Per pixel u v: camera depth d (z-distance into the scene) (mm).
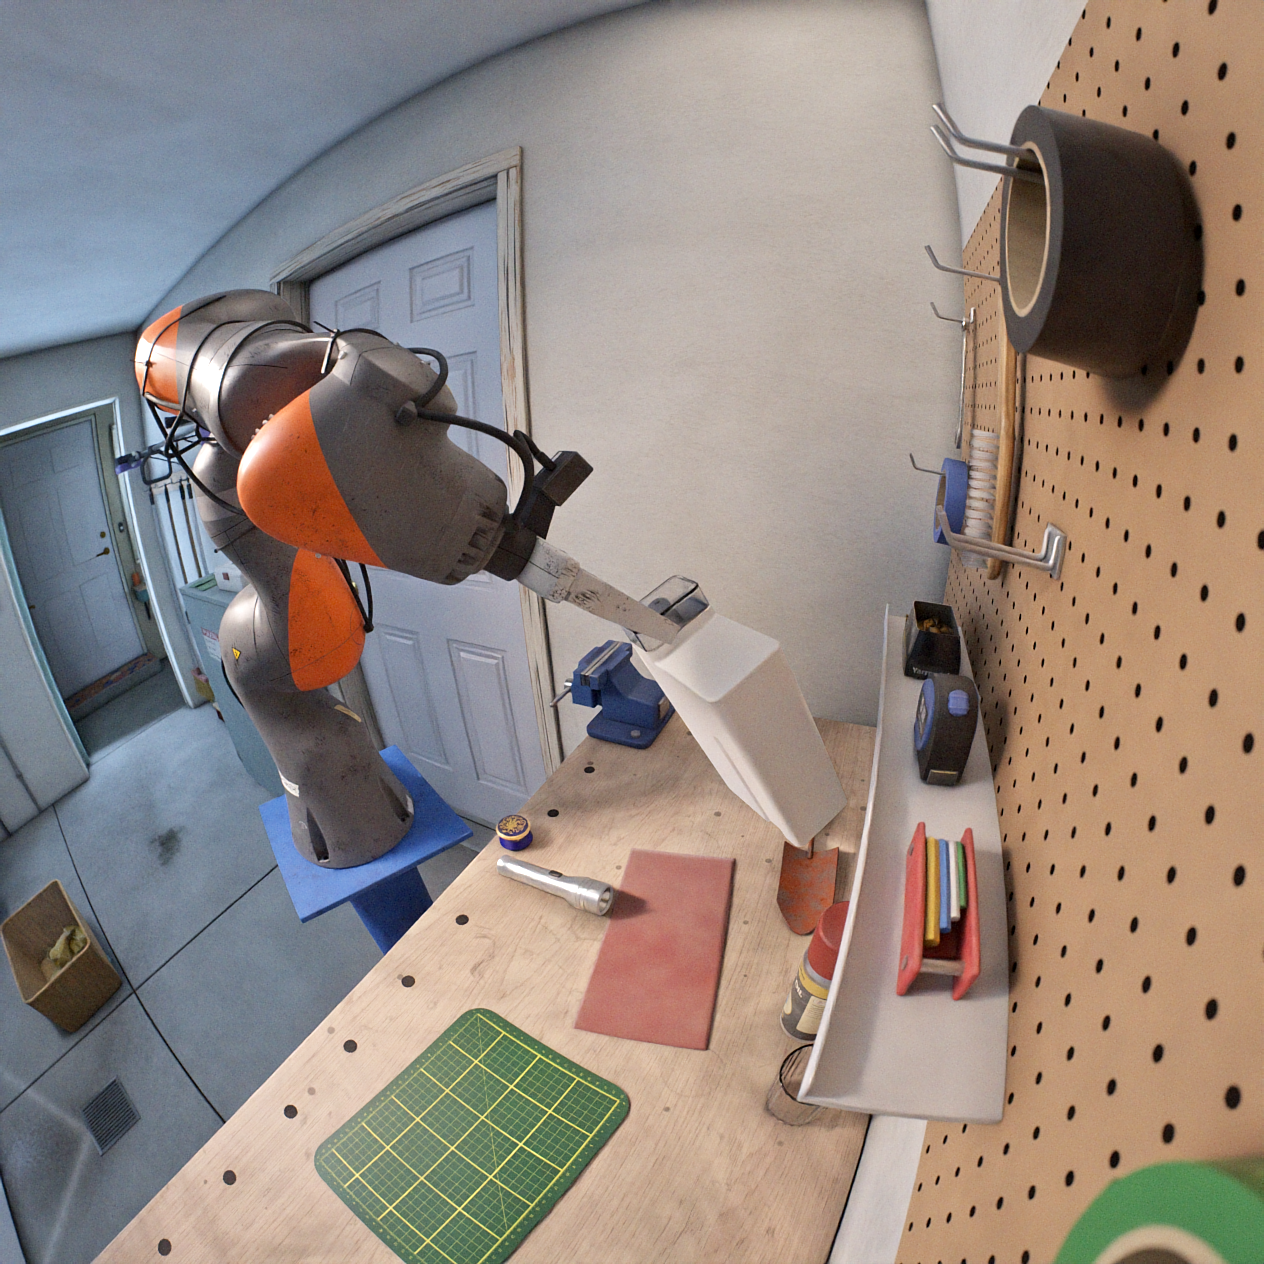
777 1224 267
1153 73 57
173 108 459
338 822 717
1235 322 72
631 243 840
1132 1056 78
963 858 249
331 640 637
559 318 962
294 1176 264
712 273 816
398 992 512
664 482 1029
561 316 959
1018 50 175
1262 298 57
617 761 943
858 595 961
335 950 1389
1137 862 122
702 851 744
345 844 723
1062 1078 107
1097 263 101
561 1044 471
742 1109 391
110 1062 721
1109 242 94
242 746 1951
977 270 448
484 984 539
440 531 357
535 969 564
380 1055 429
